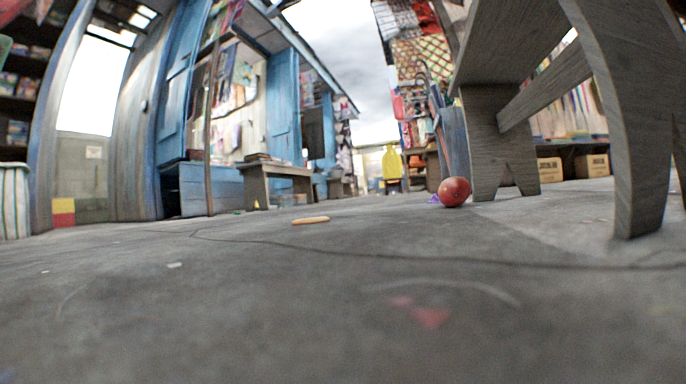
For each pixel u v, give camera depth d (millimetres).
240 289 143
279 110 3531
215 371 55
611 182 501
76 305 58
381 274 160
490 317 77
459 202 542
